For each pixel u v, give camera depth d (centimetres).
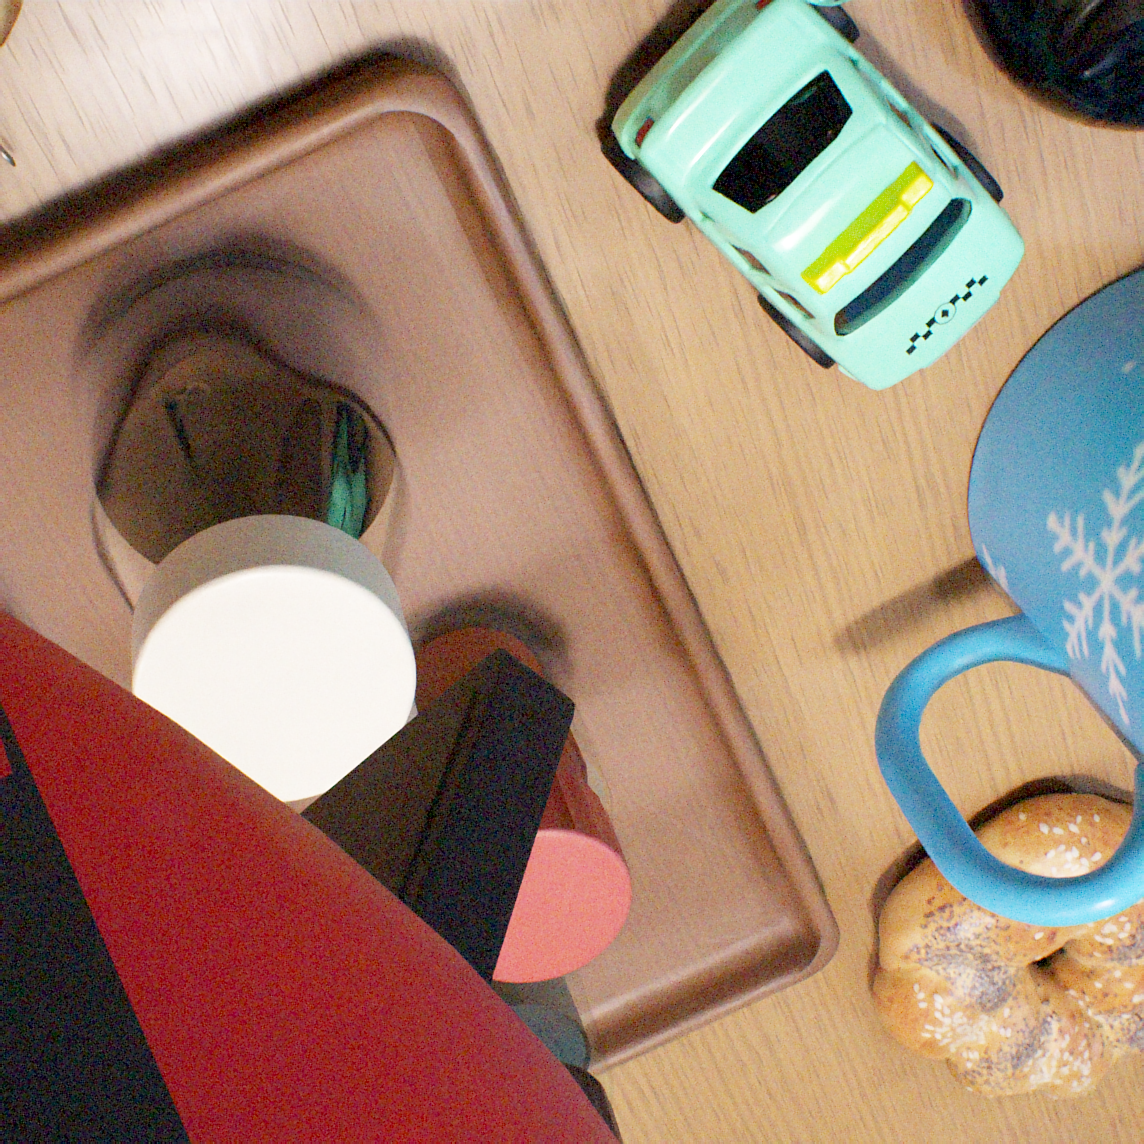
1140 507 32.6
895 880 44.3
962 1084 45.6
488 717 7.5
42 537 34.4
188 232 32.0
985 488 37.8
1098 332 36.0
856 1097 48.0
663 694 39.3
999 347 37.3
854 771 42.3
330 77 31.7
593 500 36.4
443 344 34.1
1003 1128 49.9
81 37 30.5
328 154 31.8
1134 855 31.4
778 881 42.6
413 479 35.4
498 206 31.7
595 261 34.5
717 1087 46.8
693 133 30.5
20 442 33.3
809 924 42.9
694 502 37.7
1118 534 33.0
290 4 31.0
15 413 33.0
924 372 37.2
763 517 38.2
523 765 7.5
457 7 31.6
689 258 34.9
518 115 32.8
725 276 35.2
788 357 36.4
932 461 38.3
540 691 7.8
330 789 8.8
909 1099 48.5
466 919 6.8
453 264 33.3
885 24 33.3
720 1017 42.9
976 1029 43.8
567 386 33.8
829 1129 48.5
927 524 39.1
